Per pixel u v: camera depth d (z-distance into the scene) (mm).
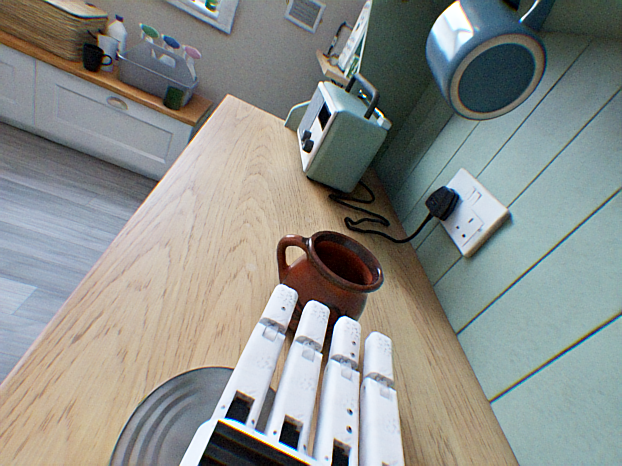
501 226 443
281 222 475
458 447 307
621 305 292
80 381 212
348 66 1316
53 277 1194
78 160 1757
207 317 293
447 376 377
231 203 455
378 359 167
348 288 270
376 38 734
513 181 452
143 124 1707
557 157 402
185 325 277
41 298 1118
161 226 357
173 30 1840
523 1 433
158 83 1663
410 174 722
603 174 346
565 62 442
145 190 1814
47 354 216
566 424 298
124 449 114
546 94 453
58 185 1553
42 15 1463
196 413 133
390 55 754
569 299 333
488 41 257
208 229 389
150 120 1688
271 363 137
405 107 821
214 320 294
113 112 1669
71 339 229
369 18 713
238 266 363
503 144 494
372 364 165
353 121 562
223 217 421
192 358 258
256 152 632
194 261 339
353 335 174
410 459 274
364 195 716
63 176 1614
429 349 401
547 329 342
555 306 343
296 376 137
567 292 337
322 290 284
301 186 604
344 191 643
